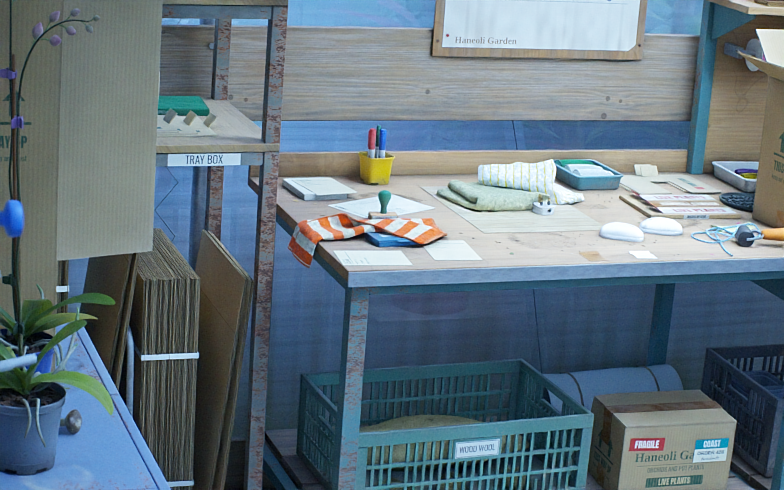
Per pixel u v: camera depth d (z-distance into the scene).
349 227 3.842
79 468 2.389
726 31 4.488
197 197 4.323
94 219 2.916
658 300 4.728
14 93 2.450
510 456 4.049
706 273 3.859
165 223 4.395
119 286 3.832
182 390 3.892
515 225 4.008
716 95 4.627
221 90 4.163
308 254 3.769
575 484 4.143
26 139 2.624
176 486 3.956
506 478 4.143
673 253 3.877
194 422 3.924
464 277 3.660
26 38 2.579
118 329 3.821
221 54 4.138
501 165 4.256
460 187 4.178
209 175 4.223
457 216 4.055
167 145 3.675
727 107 4.649
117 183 2.922
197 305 3.844
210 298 4.111
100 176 2.900
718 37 4.579
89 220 2.912
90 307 4.081
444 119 4.461
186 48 4.184
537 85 4.521
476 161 4.469
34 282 2.689
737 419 4.477
